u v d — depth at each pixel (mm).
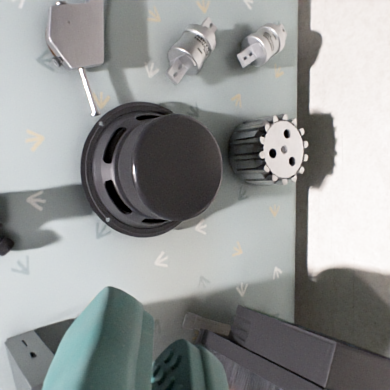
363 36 393
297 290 466
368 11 388
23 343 255
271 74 401
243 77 381
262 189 398
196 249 355
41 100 279
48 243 284
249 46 364
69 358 62
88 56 283
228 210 374
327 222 430
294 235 427
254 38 358
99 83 302
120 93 312
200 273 358
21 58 272
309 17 447
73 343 65
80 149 295
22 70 272
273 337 255
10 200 270
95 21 286
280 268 414
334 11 420
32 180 277
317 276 442
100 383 51
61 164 288
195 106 351
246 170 358
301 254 461
